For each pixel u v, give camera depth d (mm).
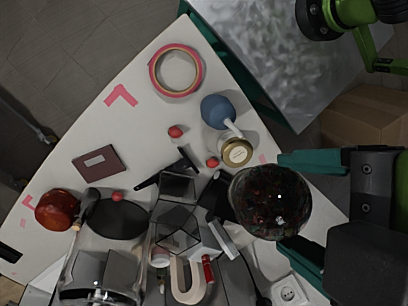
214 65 303
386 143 859
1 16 649
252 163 415
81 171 336
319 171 106
